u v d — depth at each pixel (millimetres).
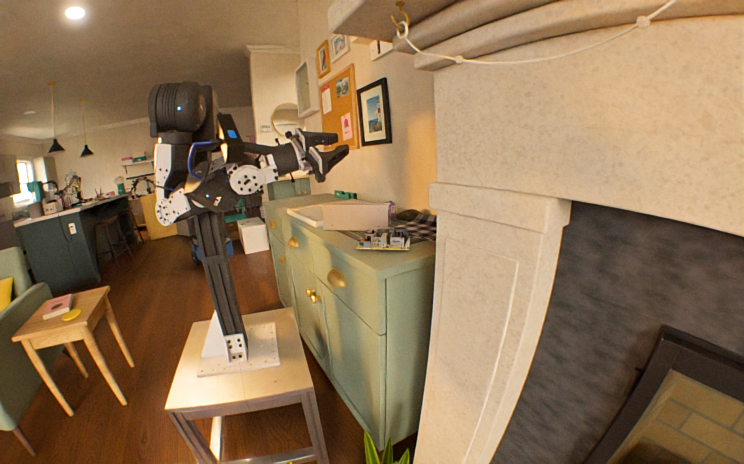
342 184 1672
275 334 876
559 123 219
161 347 1502
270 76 3101
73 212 2229
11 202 3084
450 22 241
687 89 104
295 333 895
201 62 3048
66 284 2333
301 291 1251
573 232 276
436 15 251
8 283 884
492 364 348
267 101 3174
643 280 202
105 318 1805
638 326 208
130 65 2503
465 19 228
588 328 267
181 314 1907
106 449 757
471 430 399
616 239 228
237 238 3938
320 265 899
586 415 264
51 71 1828
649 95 134
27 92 1961
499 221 302
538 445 336
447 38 282
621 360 226
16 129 2839
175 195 483
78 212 2279
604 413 240
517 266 297
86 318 876
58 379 1077
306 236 978
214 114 592
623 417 201
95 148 4842
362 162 1410
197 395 616
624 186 175
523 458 363
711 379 116
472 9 211
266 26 2420
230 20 2149
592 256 257
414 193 1095
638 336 207
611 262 236
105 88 2901
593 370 260
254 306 2014
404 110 1032
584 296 271
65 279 2319
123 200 4005
